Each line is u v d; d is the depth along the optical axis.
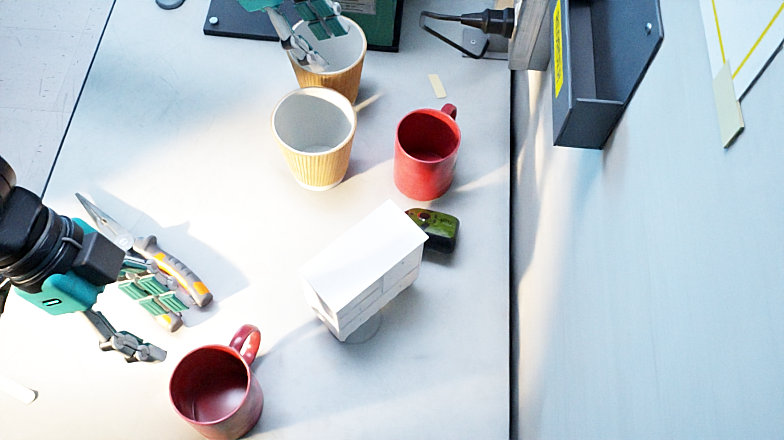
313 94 0.856
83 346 0.797
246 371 0.767
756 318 0.292
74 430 0.753
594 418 0.505
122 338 0.612
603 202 0.528
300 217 0.887
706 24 0.364
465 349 0.813
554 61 0.569
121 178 0.903
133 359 0.629
